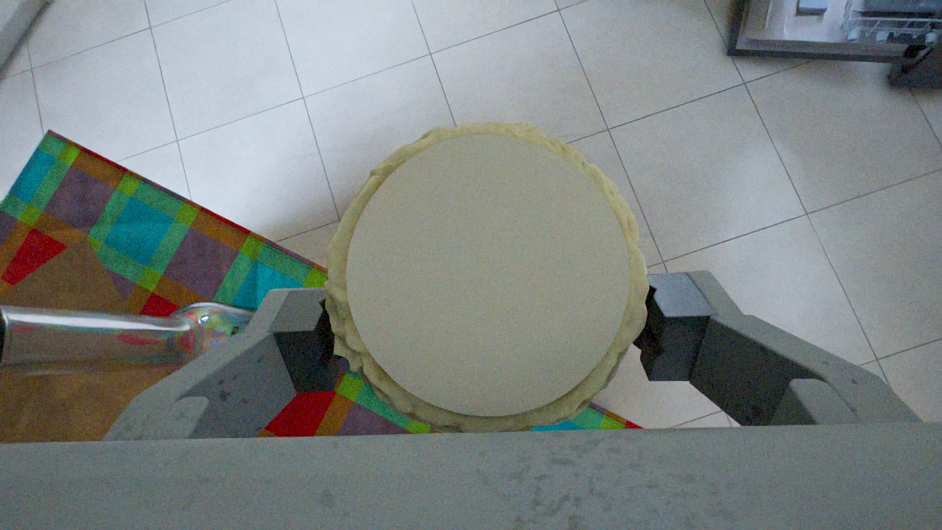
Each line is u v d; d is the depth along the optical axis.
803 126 1.251
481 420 0.083
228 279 0.413
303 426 0.389
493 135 0.092
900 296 1.167
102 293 0.417
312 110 1.356
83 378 0.407
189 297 0.413
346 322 0.088
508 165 0.091
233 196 1.330
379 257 0.088
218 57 1.404
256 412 0.091
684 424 1.154
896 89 1.250
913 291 1.167
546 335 0.085
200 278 0.415
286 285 0.409
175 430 0.069
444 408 0.083
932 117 1.232
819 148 1.239
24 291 0.422
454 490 0.050
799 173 1.232
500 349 0.084
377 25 1.385
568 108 1.304
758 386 0.080
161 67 1.412
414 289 0.086
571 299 0.086
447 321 0.085
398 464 0.054
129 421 0.072
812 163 1.234
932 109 1.235
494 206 0.089
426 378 0.084
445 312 0.086
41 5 1.472
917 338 1.149
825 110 1.254
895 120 1.237
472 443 0.056
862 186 1.216
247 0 1.429
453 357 0.084
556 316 0.085
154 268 0.420
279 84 1.376
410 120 1.330
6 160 1.398
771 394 0.078
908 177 1.212
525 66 1.333
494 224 0.089
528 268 0.087
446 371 0.084
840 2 1.197
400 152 0.094
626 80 1.305
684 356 0.091
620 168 1.267
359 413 0.387
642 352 0.098
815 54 1.207
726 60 1.295
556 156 0.092
